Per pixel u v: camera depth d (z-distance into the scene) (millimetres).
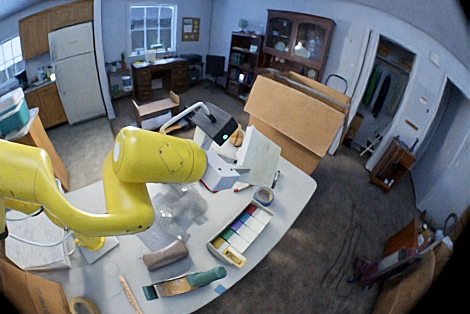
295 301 550
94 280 261
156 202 644
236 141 1015
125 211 161
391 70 1480
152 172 181
